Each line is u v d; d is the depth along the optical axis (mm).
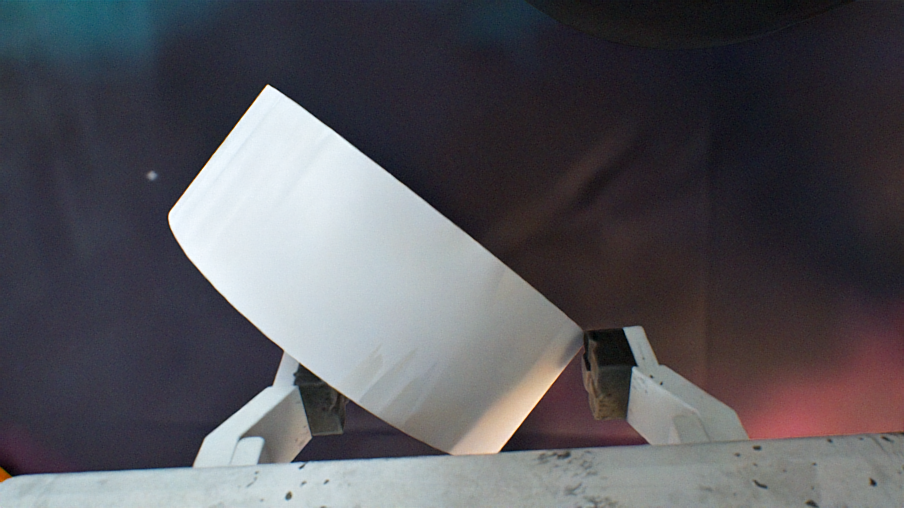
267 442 146
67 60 258
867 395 247
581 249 251
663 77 250
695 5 186
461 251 134
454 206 252
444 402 142
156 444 256
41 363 257
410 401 139
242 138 155
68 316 257
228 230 142
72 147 258
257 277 136
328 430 160
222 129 256
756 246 248
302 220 136
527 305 143
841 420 247
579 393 250
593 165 251
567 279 251
